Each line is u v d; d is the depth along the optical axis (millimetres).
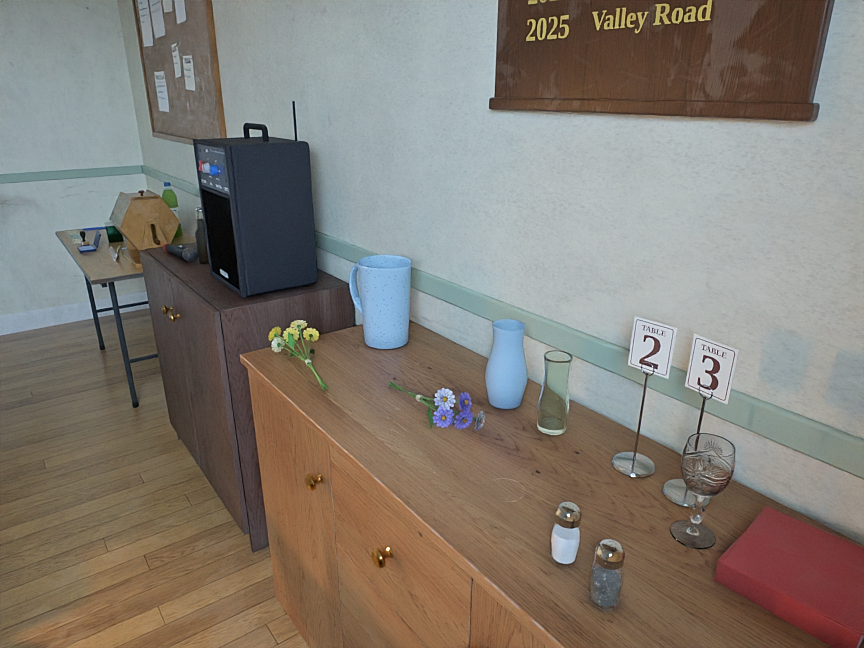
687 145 956
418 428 1140
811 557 771
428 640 994
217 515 2186
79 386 3138
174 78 3001
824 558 769
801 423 889
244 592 1848
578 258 1187
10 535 2074
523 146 1239
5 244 3680
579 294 1205
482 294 1435
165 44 3000
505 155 1286
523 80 1173
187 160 3172
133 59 3629
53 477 2392
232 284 1828
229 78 2449
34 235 3757
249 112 2357
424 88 1455
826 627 686
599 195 1114
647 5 936
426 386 1304
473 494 953
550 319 1286
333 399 1246
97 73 3698
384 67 1568
